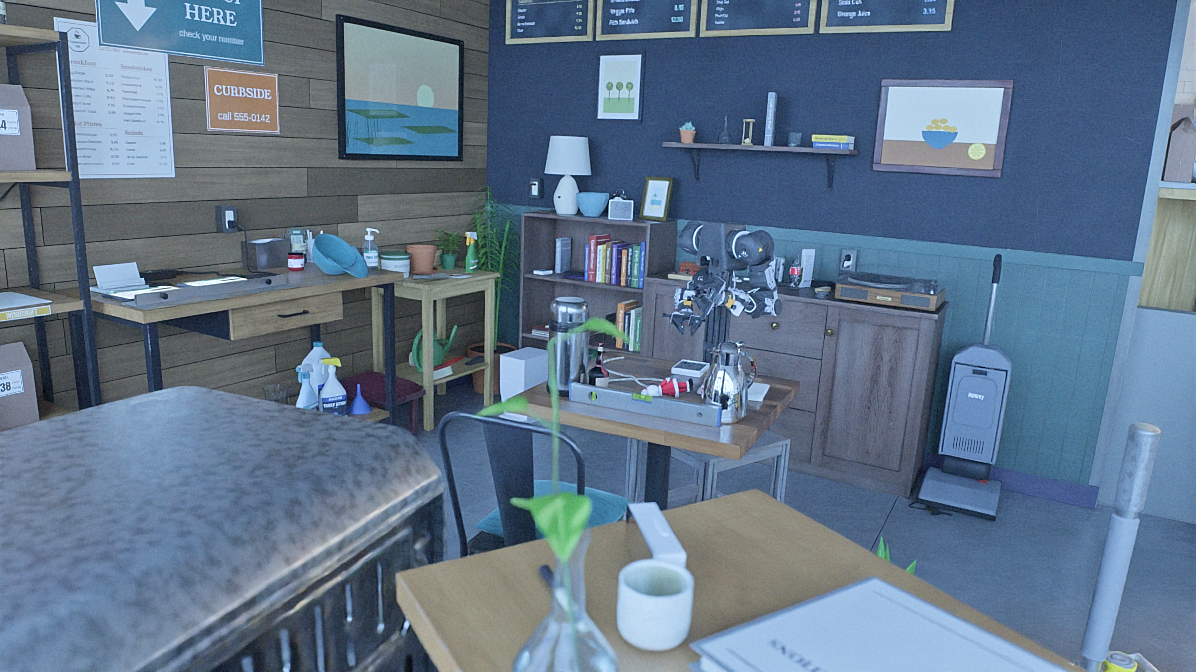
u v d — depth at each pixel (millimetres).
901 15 3492
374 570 1218
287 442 1263
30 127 2424
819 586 999
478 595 946
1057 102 3255
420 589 953
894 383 3423
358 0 3768
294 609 1041
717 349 2134
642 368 2653
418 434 4032
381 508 1194
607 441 4057
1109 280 3274
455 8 4362
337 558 1103
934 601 972
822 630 849
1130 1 3057
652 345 3994
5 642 731
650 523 1021
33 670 732
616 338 4240
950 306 3620
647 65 4170
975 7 3345
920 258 3650
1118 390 3326
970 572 2868
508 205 4781
